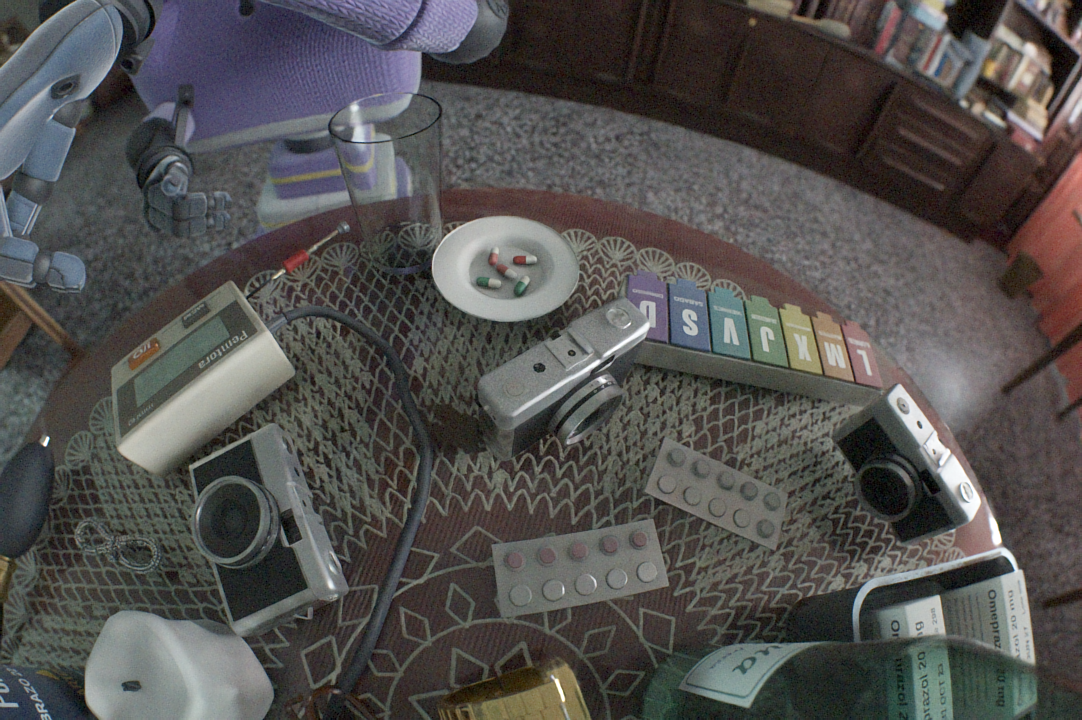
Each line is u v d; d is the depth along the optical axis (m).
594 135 1.924
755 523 0.248
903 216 1.874
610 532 0.244
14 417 0.949
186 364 0.237
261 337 0.245
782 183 1.856
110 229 1.478
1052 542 0.857
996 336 1.424
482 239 0.359
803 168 1.983
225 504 0.196
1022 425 1.147
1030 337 1.458
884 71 1.393
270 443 0.230
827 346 0.294
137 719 0.111
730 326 0.298
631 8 1.619
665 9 1.577
